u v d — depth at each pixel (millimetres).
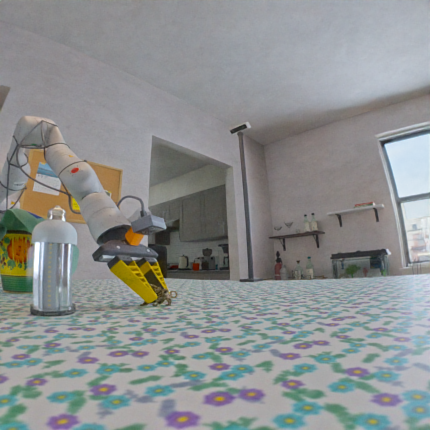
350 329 195
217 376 125
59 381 106
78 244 1396
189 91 2195
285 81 2054
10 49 1177
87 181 479
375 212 2245
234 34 1527
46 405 81
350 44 1544
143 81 1996
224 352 166
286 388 105
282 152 3147
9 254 444
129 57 1699
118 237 424
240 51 1700
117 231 432
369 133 2425
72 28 1331
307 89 2155
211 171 3952
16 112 1212
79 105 1530
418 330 159
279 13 1324
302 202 2872
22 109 1240
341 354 141
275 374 123
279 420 78
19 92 1228
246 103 2410
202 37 1551
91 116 1590
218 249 3597
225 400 97
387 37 1412
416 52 1502
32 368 117
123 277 376
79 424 71
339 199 2580
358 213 2422
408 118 2147
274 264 2962
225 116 2650
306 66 1842
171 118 2169
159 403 94
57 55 1426
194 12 1323
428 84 1862
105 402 91
